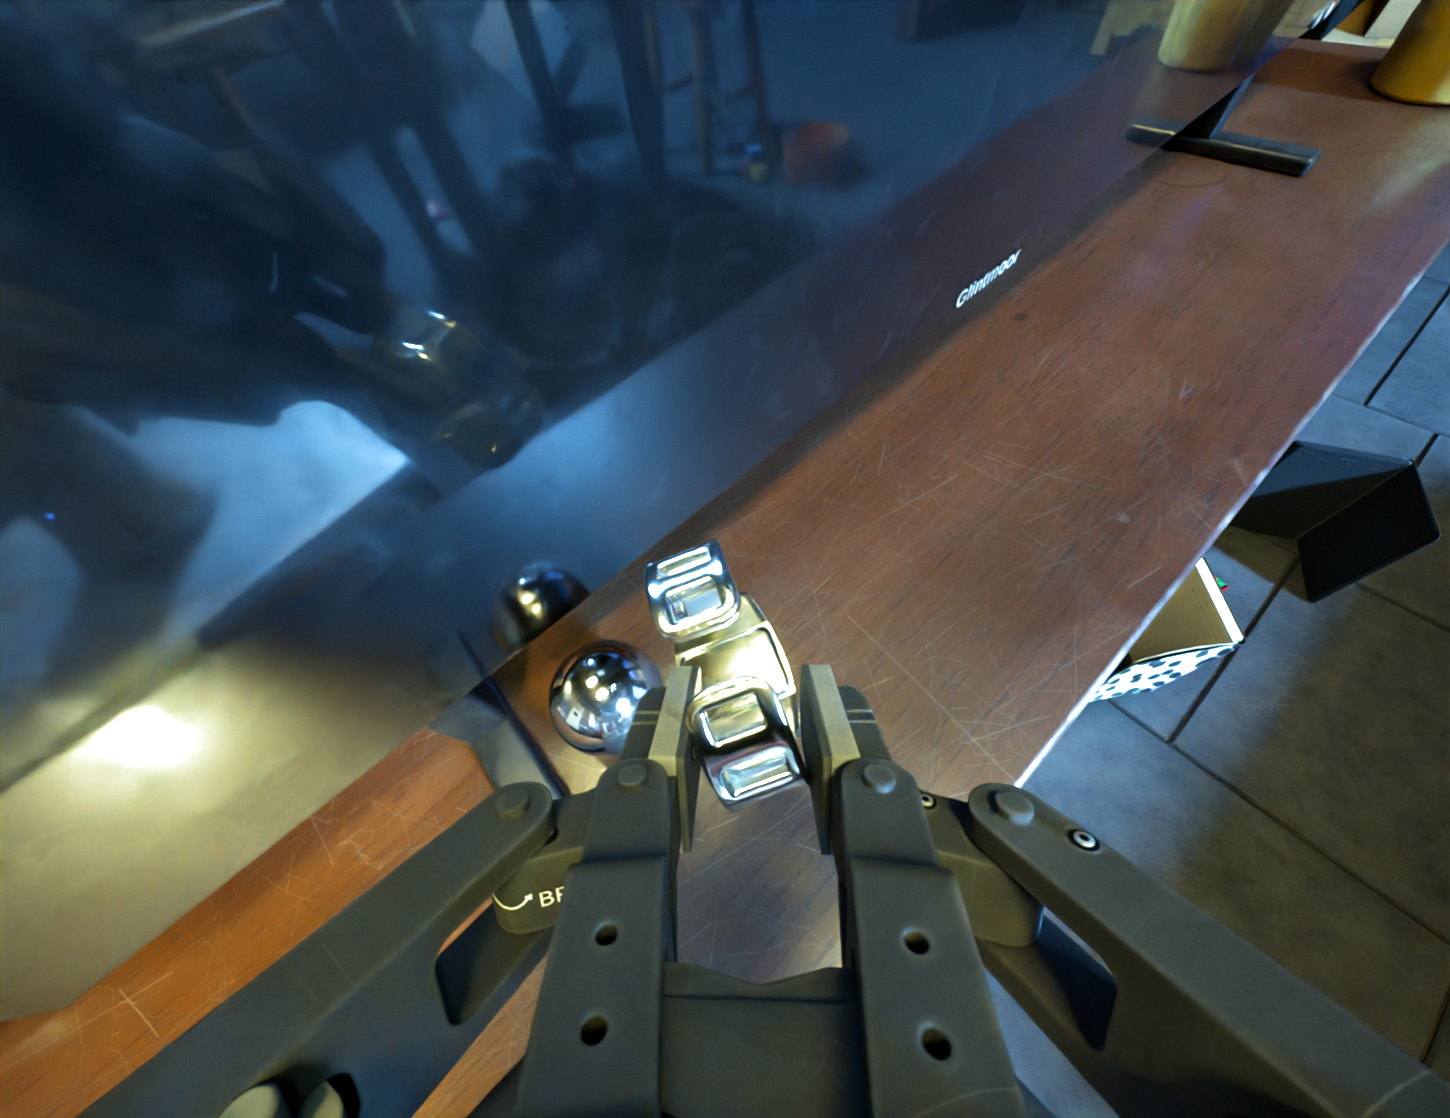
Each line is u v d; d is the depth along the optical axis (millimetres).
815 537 272
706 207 136
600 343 139
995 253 266
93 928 143
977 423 299
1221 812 646
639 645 251
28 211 68
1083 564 245
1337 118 421
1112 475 269
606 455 166
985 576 248
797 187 152
